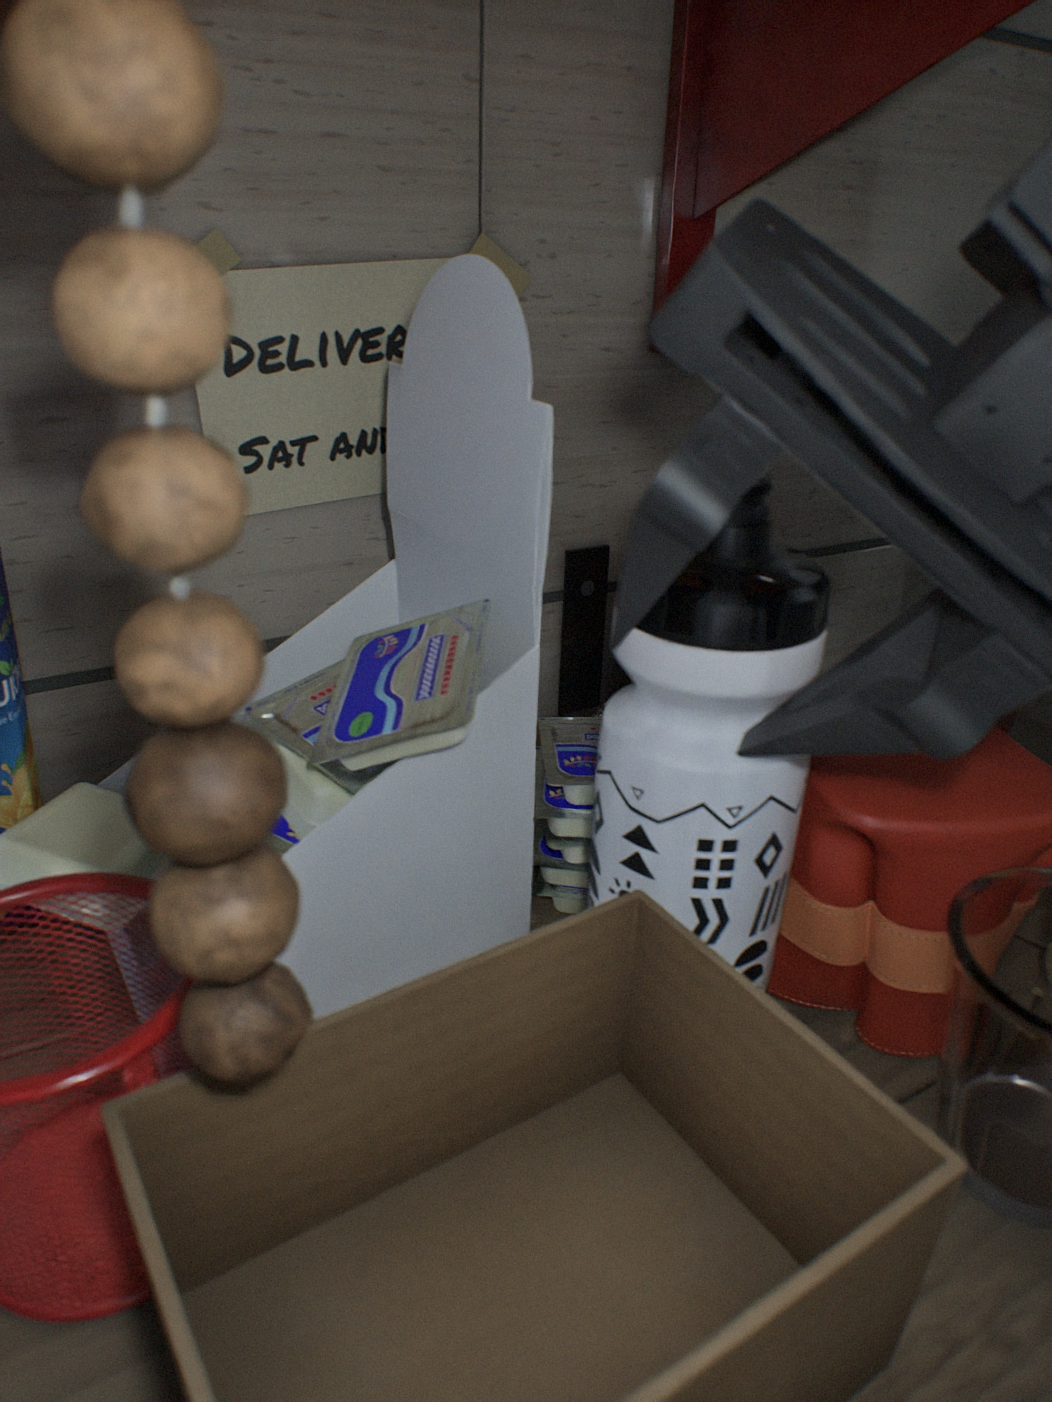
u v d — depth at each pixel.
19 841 0.331
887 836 0.315
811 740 0.269
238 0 0.375
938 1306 0.272
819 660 0.298
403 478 0.408
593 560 0.568
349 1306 0.264
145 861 0.355
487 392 0.341
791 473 0.625
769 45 0.429
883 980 0.344
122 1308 0.263
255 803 0.184
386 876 0.353
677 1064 0.311
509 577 0.352
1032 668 0.219
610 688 0.625
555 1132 0.320
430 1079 0.288
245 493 0.167
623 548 0.583
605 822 0.330
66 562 0.431
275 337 0.433
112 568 0.442
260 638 0.183
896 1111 0.233
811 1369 0.217
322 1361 0.250
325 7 0.391
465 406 0.355
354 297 0.443
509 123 0.447
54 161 0.138
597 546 0.567
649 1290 0.271
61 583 0.434
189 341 0.146
